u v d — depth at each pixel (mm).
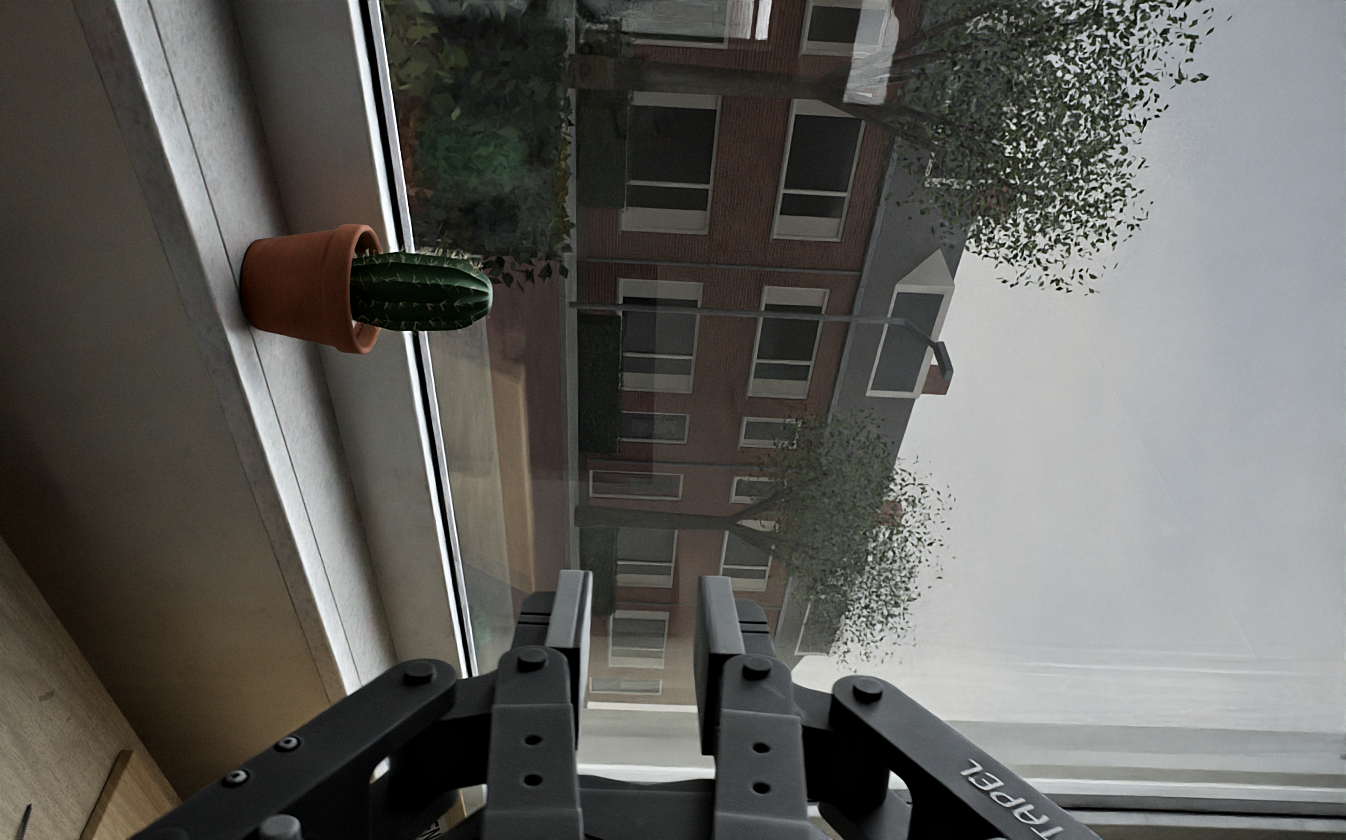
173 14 511
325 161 658
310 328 621
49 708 723
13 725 681
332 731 139
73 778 759
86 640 897
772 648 181
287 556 749
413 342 798
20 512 768
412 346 795
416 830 151
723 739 134
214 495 752
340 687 886
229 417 644
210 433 704
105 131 537
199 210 552
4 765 673
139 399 681
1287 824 1411
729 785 124
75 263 600
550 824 111
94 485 745
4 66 512
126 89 484
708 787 134
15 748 685
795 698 164
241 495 751
